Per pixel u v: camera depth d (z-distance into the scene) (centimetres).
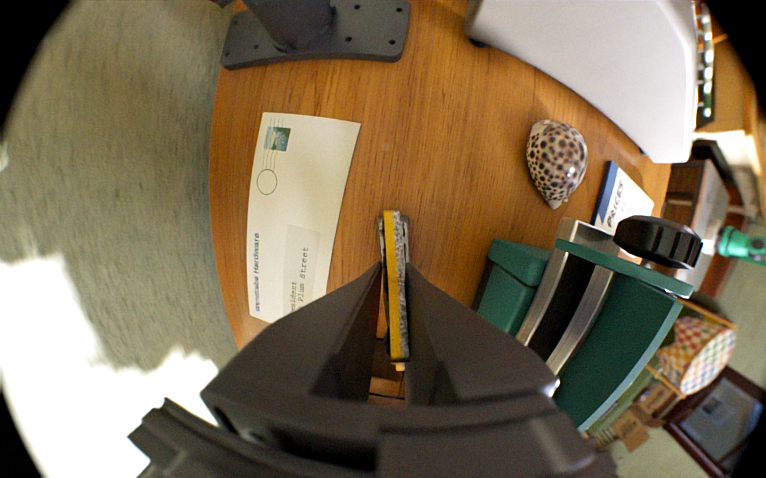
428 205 16.4
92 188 5.5
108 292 7.5
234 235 17.8
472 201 16.0
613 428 100.3
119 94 5.2
